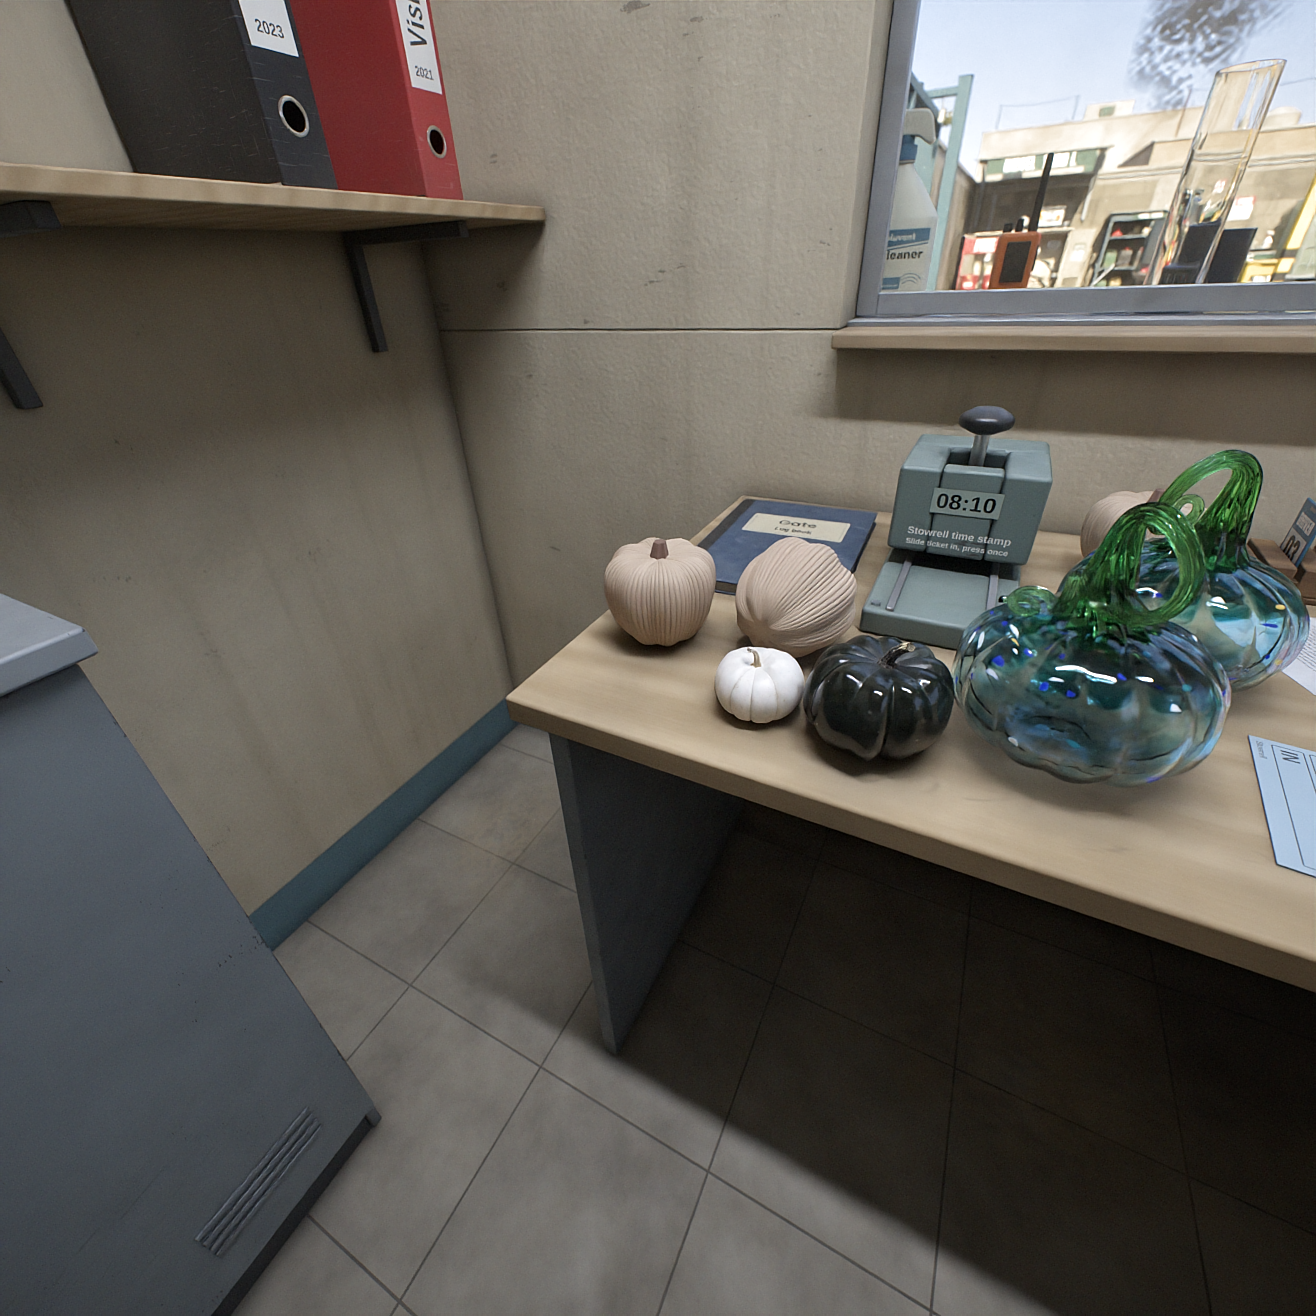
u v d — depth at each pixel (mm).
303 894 1217
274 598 1033
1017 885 415
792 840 1355
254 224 802
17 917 466
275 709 1079
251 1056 681
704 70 801
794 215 834
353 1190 866
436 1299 770
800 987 1081
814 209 821
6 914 459
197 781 986
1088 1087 934
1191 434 754
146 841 535
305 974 1140
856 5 705
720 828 1277
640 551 627
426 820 1451
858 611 702
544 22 859
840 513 923
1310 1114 893
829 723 467
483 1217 835
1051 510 866
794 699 517
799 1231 809
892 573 715
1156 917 378
